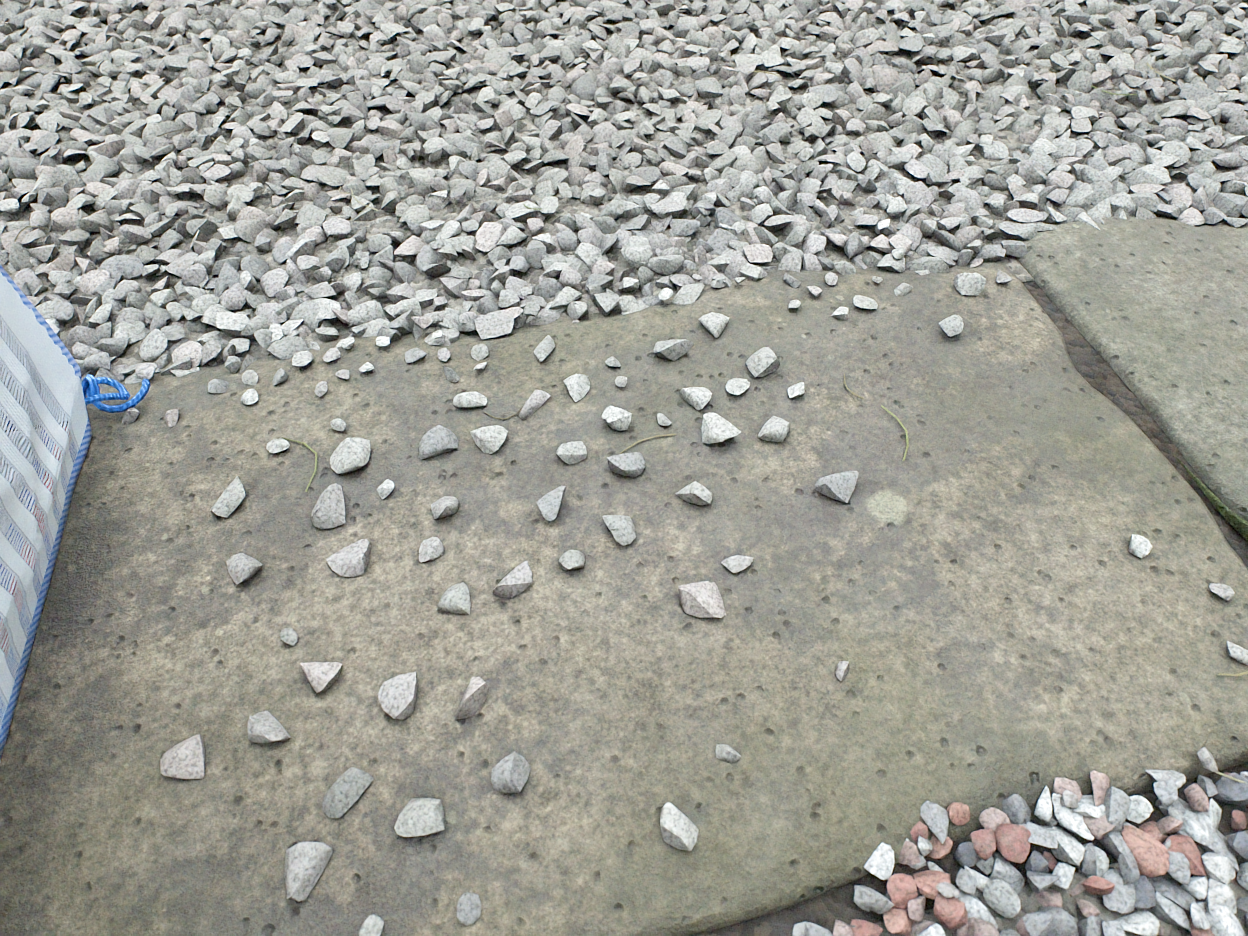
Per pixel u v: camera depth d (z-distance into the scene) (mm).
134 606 510
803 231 738
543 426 599
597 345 652
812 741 452
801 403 612
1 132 883
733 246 736
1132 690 469
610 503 556
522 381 628
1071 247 723
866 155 821
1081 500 553
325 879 412
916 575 517
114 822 429
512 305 688
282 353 649
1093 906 399
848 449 584
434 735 456
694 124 856
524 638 493
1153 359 637
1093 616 498
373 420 605
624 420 589
